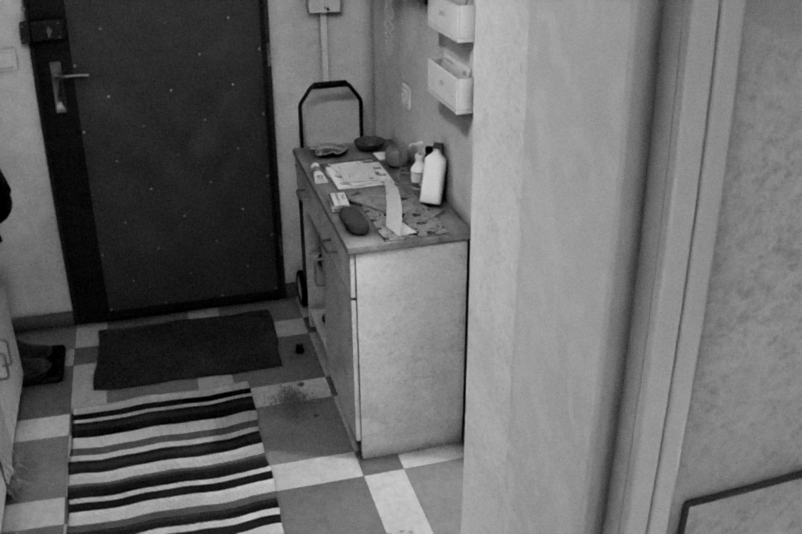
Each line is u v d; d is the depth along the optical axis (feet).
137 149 11.280
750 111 1.394
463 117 8.577
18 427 9.967
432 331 9.021
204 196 11.779
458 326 9.078
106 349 11.468
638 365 1.543
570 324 1.682
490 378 2.329
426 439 9.565
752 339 1.595
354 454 9.540
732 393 1.638
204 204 11.813
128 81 10.910
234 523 8.547
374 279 8.609
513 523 2.124
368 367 8.999
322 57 11.498
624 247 1.488
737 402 1.652
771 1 1.323
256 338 11.711
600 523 1.748
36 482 9.094
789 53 1.370
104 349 11.468
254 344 11.568
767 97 1.392
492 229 2.181
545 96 1.663
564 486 1.796
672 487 1.642
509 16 1.911
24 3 10.279
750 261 1.519
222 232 12.054
